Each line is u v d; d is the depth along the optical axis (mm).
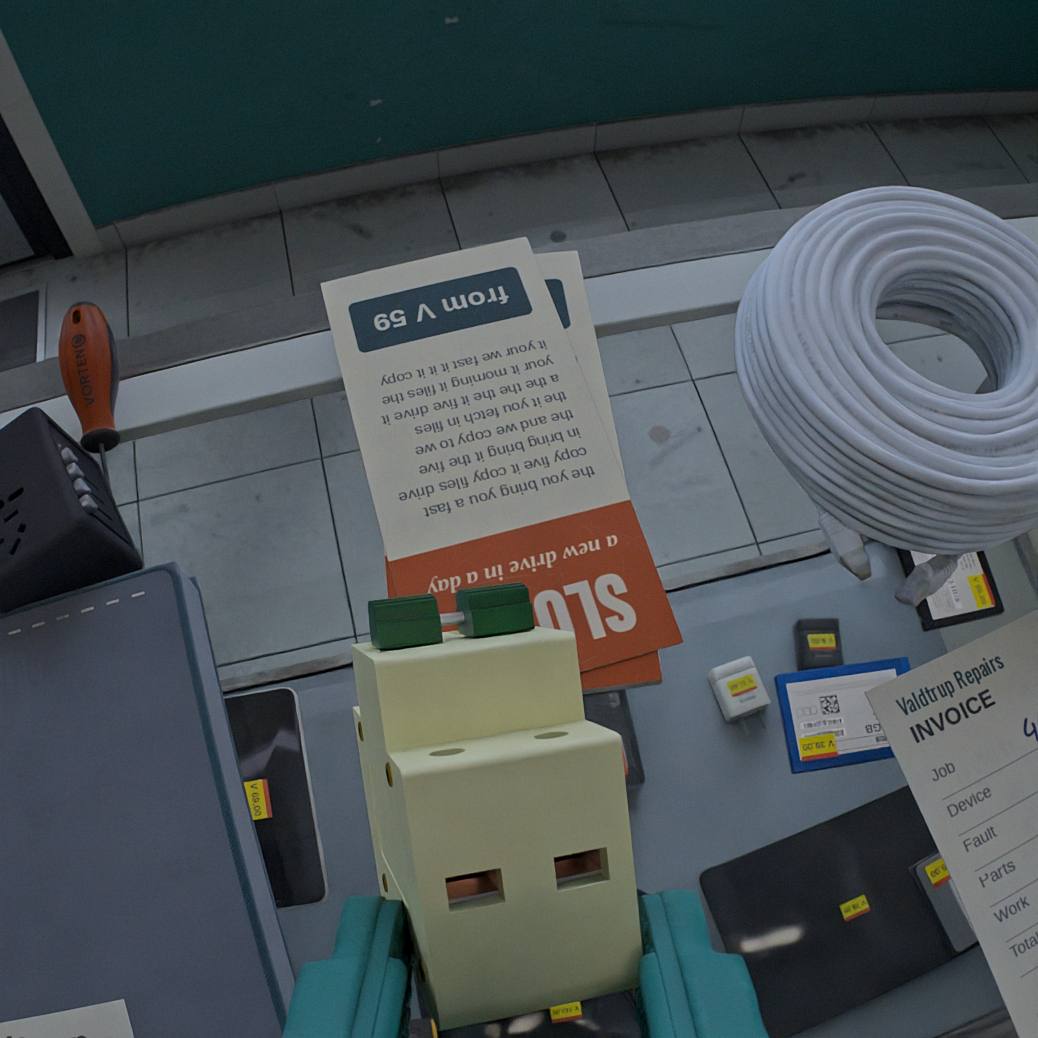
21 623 345
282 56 1415
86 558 350
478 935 151
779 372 369
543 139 1714
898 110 1806
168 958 295
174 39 1325
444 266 443
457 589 377
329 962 149
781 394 370
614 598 375
